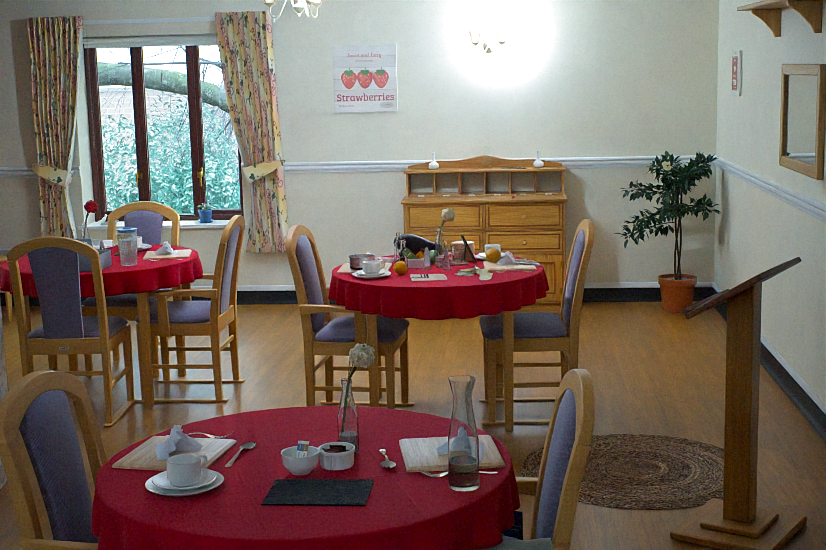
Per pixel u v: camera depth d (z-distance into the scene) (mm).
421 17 8840
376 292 5694
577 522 4727
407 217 8641
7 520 4895
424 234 8651
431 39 8860
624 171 8901
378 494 2900
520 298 5745
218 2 8947
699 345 7599
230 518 2767
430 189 9025
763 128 7134
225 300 6662
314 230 9173
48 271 5997
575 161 8907
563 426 3045
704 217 8304
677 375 6890
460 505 2813
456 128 8953
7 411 3039
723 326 8121
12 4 9081
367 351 3134
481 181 8983
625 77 8787
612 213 8960
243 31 8872
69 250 5954
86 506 3282
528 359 7346
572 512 2914
